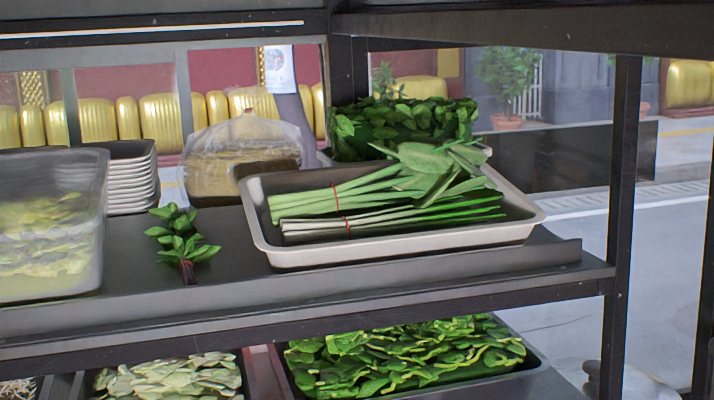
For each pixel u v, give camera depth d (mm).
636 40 399
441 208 852
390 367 866
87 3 1082
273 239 871
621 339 844
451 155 852
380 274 772
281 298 750
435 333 949
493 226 804
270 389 959
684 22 360
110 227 908
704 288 734
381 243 784
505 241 830
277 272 786
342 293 766
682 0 362
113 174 947
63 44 1062
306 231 809
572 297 813
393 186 863
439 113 1086
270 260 782
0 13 1056
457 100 1137
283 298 751
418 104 1118
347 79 1178
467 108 1113
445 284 780
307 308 737
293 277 748
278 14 1128
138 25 1081
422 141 908
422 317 772
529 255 811
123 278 788
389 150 847
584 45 450
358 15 976
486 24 586
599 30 432
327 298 755
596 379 1189
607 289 822
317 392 834
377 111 1061
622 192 796
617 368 852
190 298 726
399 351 911
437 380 858
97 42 1073
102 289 766
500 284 786
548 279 799
